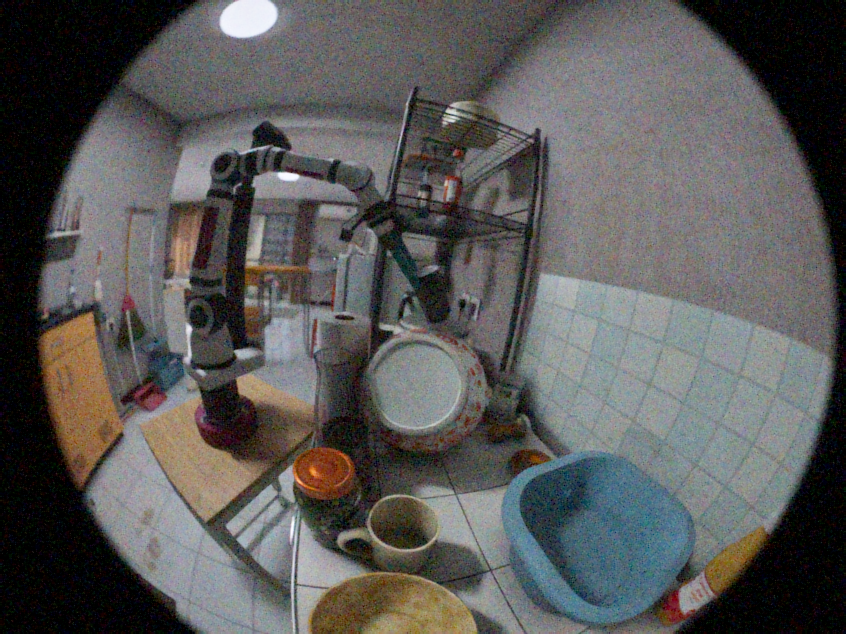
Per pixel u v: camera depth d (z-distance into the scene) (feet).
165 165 2.863
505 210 2.616
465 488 1.162
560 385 1.651
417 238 3.906
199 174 6.877
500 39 1.970
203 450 1.029
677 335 0.837
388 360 1.252
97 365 1.179
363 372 1.446
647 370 0.993
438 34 2.031
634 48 0.559
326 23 1.510
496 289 2.738
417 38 2.144
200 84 1.669
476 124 1.805
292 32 1.485
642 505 0.649
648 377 0.979
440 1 1.279
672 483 0.643
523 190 2.262
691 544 0.248
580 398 1.443
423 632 0.322
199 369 1.081
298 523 0.726
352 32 1.863
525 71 1.972
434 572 0.632
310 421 1.791
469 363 1.368
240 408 1.413
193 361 1.132
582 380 1.454
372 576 0.466
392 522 0.794
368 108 4.418
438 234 3.700
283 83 2.904
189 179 7.065
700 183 0.613
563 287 1.721
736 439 0.387
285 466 1.347
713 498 0.368
